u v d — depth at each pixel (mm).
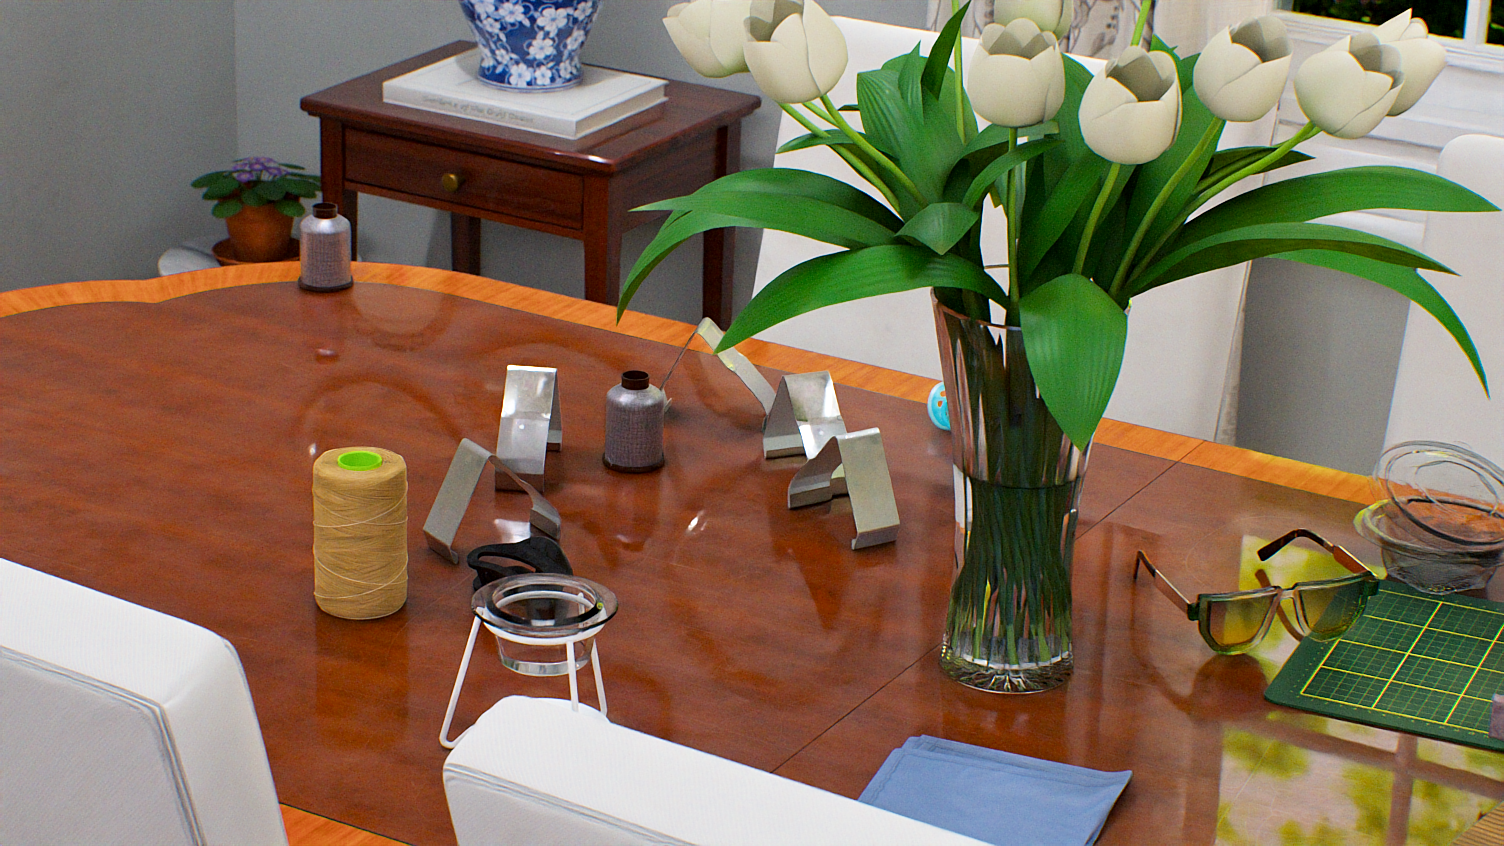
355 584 2439
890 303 3166
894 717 2330
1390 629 2481
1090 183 2168
